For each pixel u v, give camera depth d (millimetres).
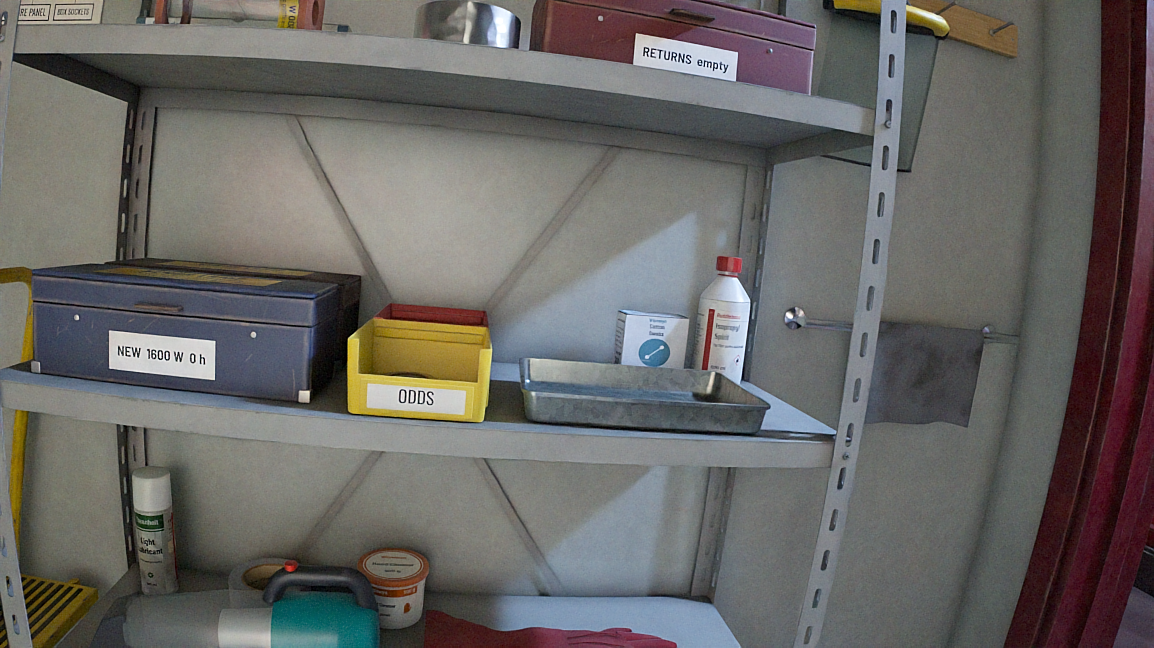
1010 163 1055
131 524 898
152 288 601
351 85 794
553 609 970
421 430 615
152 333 605
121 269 661
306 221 903
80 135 838
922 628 1140
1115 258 876
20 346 854
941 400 1003
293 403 630
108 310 596
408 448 616
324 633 707
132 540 899
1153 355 864
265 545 943
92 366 598
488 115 914
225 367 620
